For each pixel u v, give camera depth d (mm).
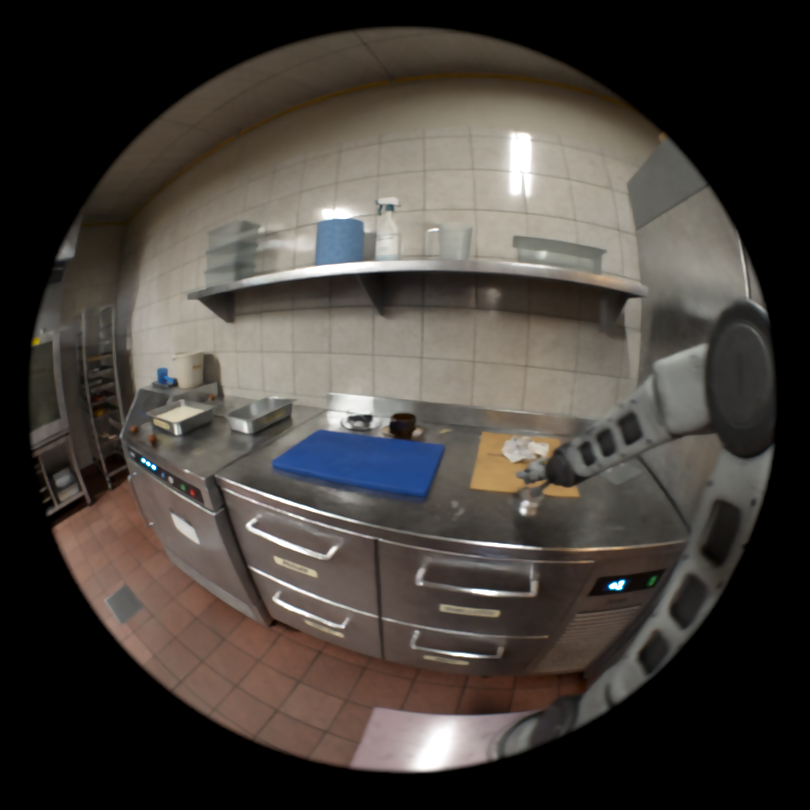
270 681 716
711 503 123
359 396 1346
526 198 959
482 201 1016
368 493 755
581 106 672
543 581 558
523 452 933
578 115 708
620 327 975
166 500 890
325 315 1329
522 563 561
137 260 1759
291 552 760
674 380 203
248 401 1493
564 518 618
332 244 1024
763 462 69
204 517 797
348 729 540
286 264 1326
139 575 1018
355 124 1037
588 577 528
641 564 478
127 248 1813
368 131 1037
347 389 1382
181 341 1689
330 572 733
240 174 1274
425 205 1085
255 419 1062
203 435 1038
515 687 720
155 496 932
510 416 1177
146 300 1777
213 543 829
